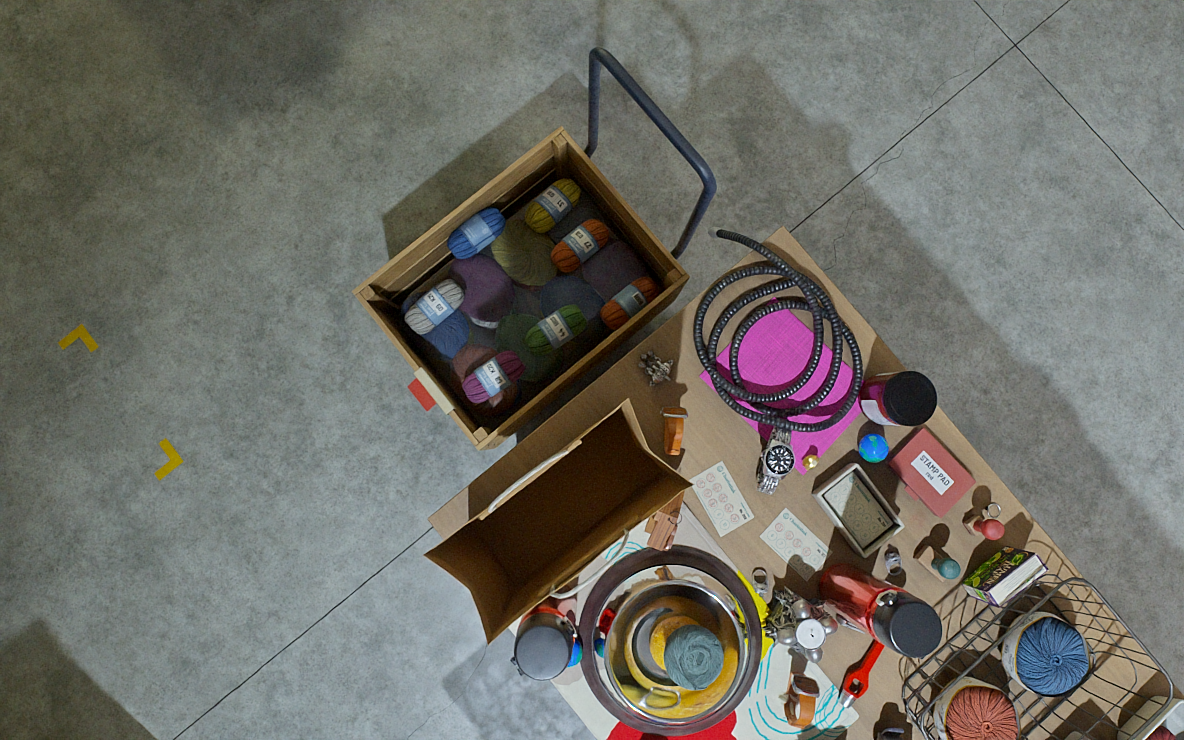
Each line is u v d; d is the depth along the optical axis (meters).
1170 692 0.914
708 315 1.080
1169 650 1.898
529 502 1.048
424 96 2.056
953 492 1.037
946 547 1.045
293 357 1.977
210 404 1.963
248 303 1.992
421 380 1.555
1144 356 1.981
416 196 2.025
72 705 1.879
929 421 1.064
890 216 2.021
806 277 1.059
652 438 1.061
